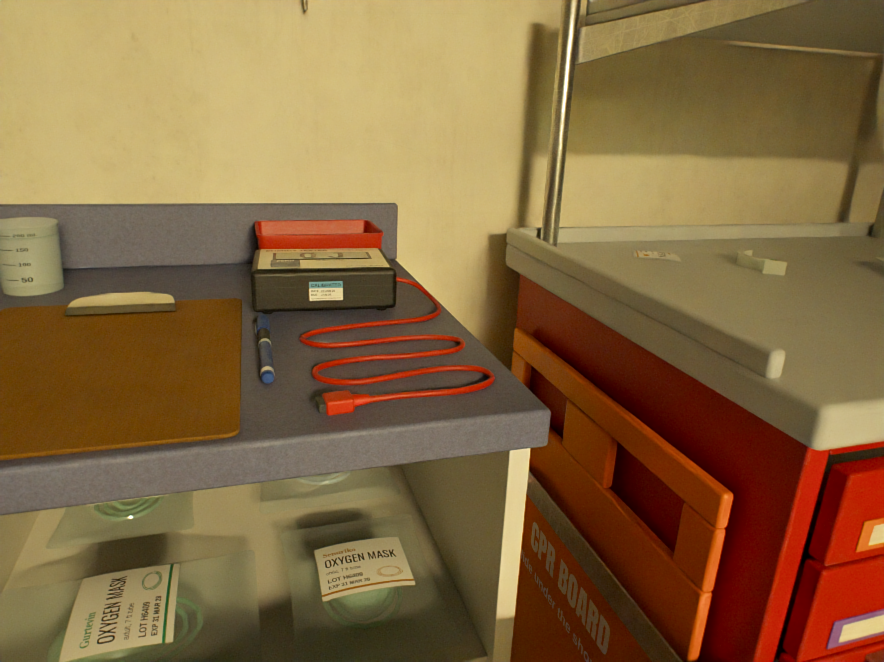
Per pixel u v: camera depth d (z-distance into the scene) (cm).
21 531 69.2
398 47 85.3
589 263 71.3
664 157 102.7
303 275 65.1
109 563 67.5
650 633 60.4
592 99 95.9
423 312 69.0
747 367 49.0
